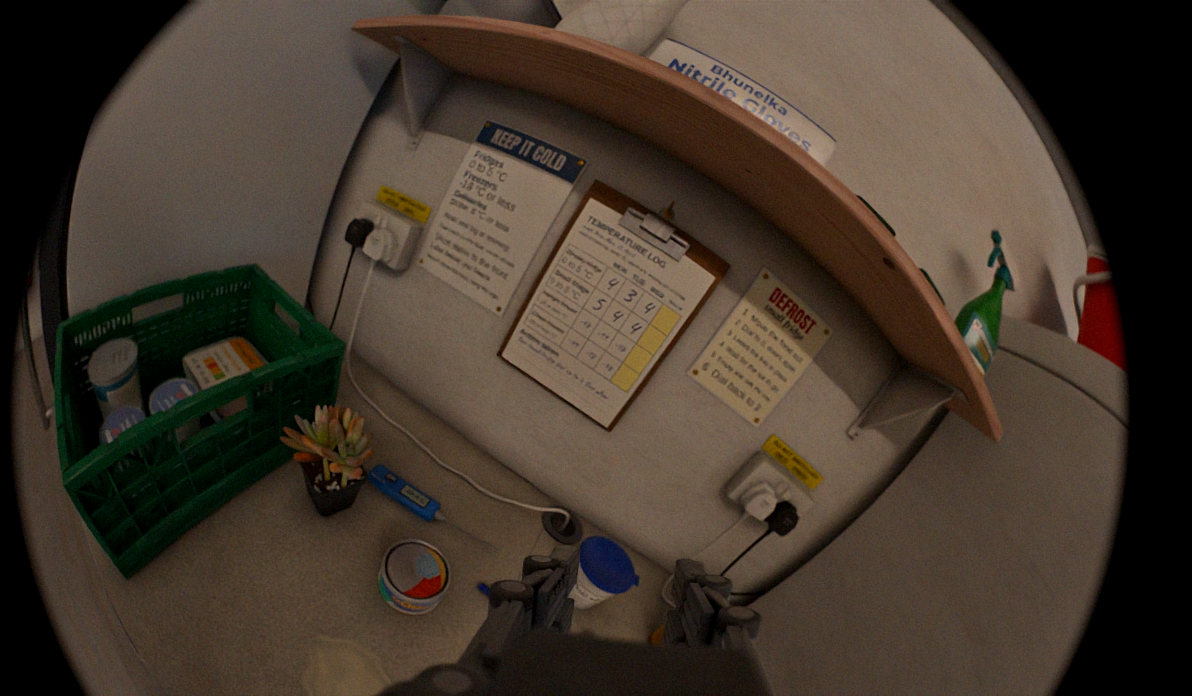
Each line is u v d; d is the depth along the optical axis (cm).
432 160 45.9
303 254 51.4
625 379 51.2
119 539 10.4
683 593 12.7
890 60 15.9
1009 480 17.6
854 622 33.8
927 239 29.2
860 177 30.3
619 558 48.4
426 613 35.1
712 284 42.8
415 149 45.6
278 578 26.7
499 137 42.1
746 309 43.6
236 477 28.1
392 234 48.6
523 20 27.4
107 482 9.1
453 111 41.6
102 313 11.5
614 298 47.0
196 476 22.1
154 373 25.4
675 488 57.6
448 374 60.8
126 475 11.7
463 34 22.1
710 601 10.4
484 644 6.7
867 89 22.1
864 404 42.9
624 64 20.3
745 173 29.3
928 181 24.8
